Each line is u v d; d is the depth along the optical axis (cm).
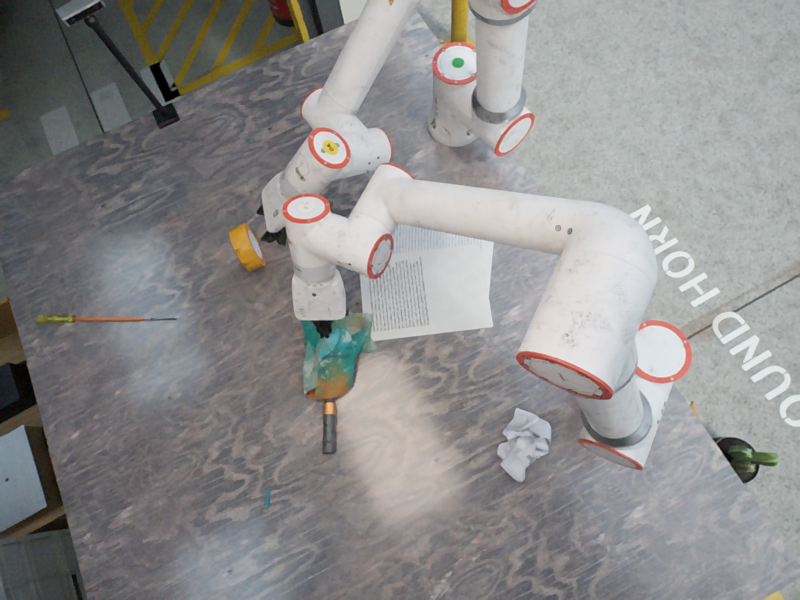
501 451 109.0
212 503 110.4
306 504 108.9
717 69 230.2
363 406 114.5
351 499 108.6
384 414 113.6
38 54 261.2
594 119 226.7
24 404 185.1
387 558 104.6
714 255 203.6
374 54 91.0
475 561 103.3
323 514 108.1
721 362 190.7
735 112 222.8
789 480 177.0
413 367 116.4
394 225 85.9
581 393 63.1
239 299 124.5
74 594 144.2
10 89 255.4
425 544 104.9
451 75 114.7
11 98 253.6
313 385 114.2
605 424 79.7
